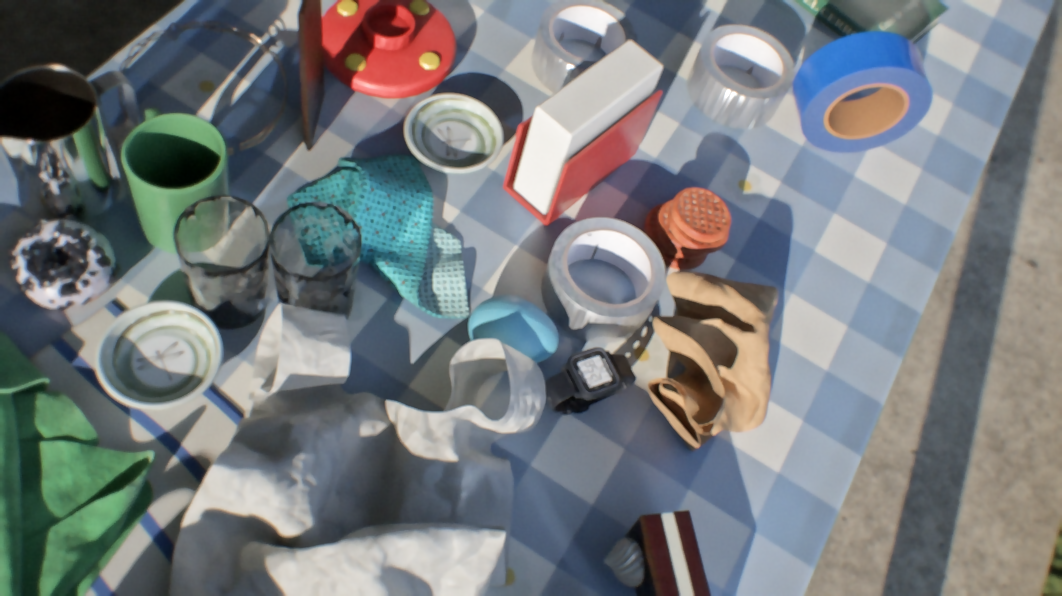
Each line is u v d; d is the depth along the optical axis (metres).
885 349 0.975
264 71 1.011
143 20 1.987
